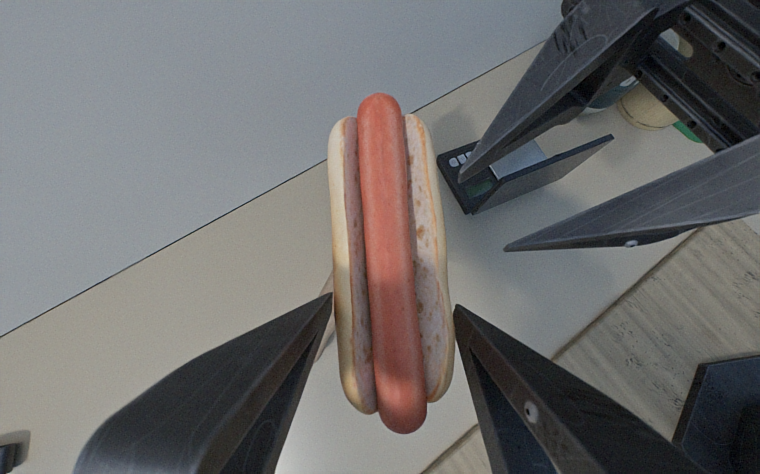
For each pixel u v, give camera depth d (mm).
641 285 308
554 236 97
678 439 258
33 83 142
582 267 321
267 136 262
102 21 138
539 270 318
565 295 310
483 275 313
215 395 55
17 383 262
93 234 238
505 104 106
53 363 268
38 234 209
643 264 326
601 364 280
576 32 95
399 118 108
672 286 308
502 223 334
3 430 250
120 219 242
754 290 311
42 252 224
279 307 293
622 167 365
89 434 252
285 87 230
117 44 148
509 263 319
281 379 73
